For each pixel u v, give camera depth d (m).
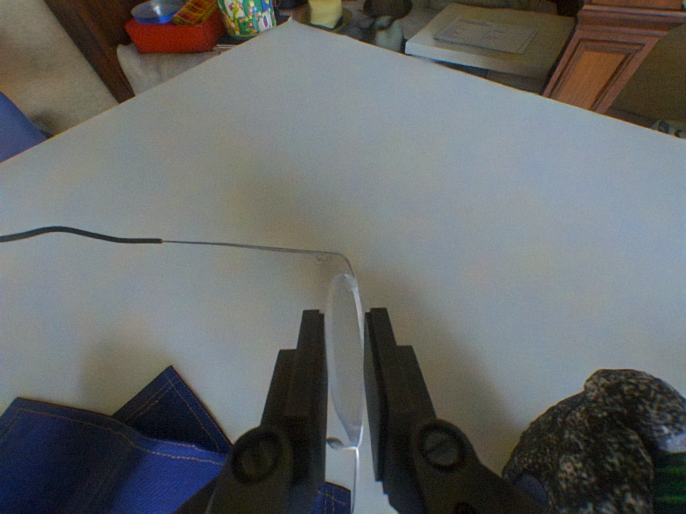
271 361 0.218
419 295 0.242
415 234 0.275
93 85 1.747
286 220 0.291
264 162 0.340
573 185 0.300
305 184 0.317
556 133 0.346
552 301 0.234
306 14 1.369
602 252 0.256
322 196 0.307
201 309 0.243
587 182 0.301
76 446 0.190
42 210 0.313
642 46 0.653
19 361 0.226
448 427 0.058
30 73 1.523
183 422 0.196
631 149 0.325
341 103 0.399
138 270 0.267
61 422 0.199
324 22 1.271
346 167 0.329
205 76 0.455
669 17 0.597
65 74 1.629
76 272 0.268
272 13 1.150
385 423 0.062
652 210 0.278
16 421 0.200
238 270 0.262
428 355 0.215
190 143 0.365
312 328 0.083
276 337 0.228
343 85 0.424
